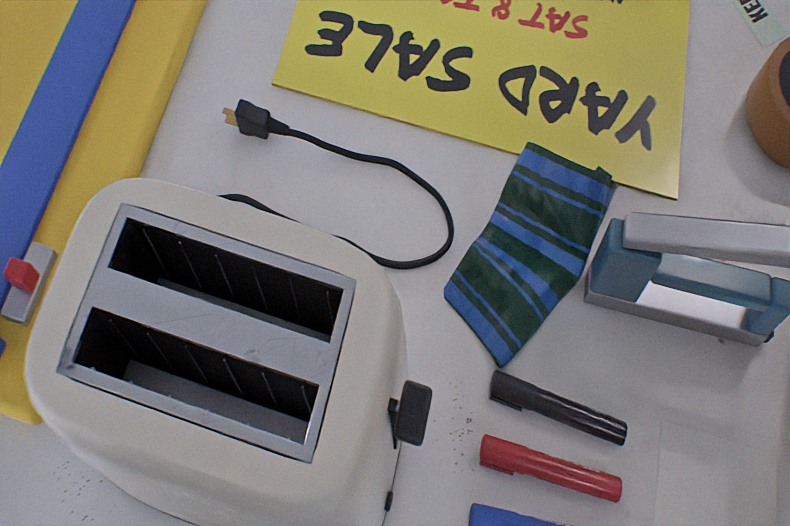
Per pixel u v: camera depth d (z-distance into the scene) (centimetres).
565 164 69.7
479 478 63.6
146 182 51.6
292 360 47.1
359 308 48.6
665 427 65.5
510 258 68.4
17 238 67.4
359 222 72.3
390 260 70.2
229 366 49.4
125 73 75.3
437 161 75.0
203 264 53.1
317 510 45.0
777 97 71.8
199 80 77.9
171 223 50.4
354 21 80.7
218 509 48.8
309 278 49.3
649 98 78.0
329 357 47.2
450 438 64.8
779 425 66.0
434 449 64.4
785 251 56.3
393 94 77.4
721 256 58.3
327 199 73.1
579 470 62.3
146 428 45.4
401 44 79.7
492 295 67.4
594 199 69.1
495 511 61.0
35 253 65.4
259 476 44.5
